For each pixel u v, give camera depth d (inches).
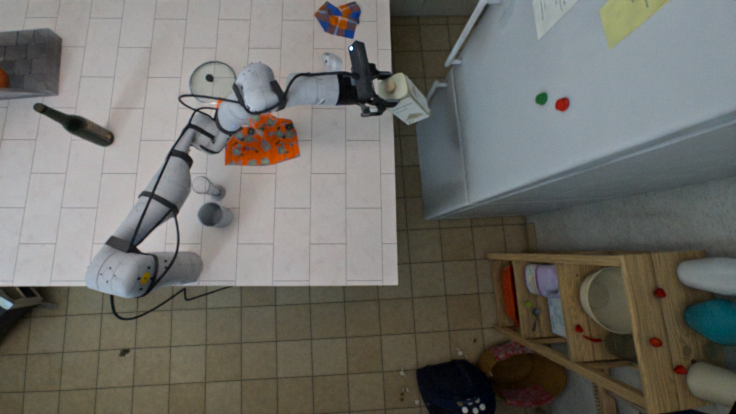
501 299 68.14
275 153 38.83
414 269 71.42
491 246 72.75
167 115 39.79
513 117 33.65
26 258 36.43
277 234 37.69
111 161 38.61
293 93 25.57
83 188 37.96
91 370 66.07
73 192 37.85
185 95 26.88
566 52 25.52
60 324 67.41
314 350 67.98
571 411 61.27
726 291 31.82
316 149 39.56
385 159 39.58
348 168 39.26
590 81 23.26
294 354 67.73
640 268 36.52
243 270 36.89
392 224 38.26
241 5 42.67
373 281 37.09
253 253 37.25
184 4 42.47
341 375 67.28
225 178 38.64
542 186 34.12
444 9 80.31
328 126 40.10
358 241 37.81
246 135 39.39
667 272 36.54
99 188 38.02
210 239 37.38
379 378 67.38
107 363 66.38
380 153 39.70
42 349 66.48
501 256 65.28
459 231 73.13
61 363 66.14
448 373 62.54
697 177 33.45
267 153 38.76
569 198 45.76
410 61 80.00
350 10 42.63
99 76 40.42
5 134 38.81
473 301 70.59
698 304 34.32
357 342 68.49
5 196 37.55
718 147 21.67
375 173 39.25
